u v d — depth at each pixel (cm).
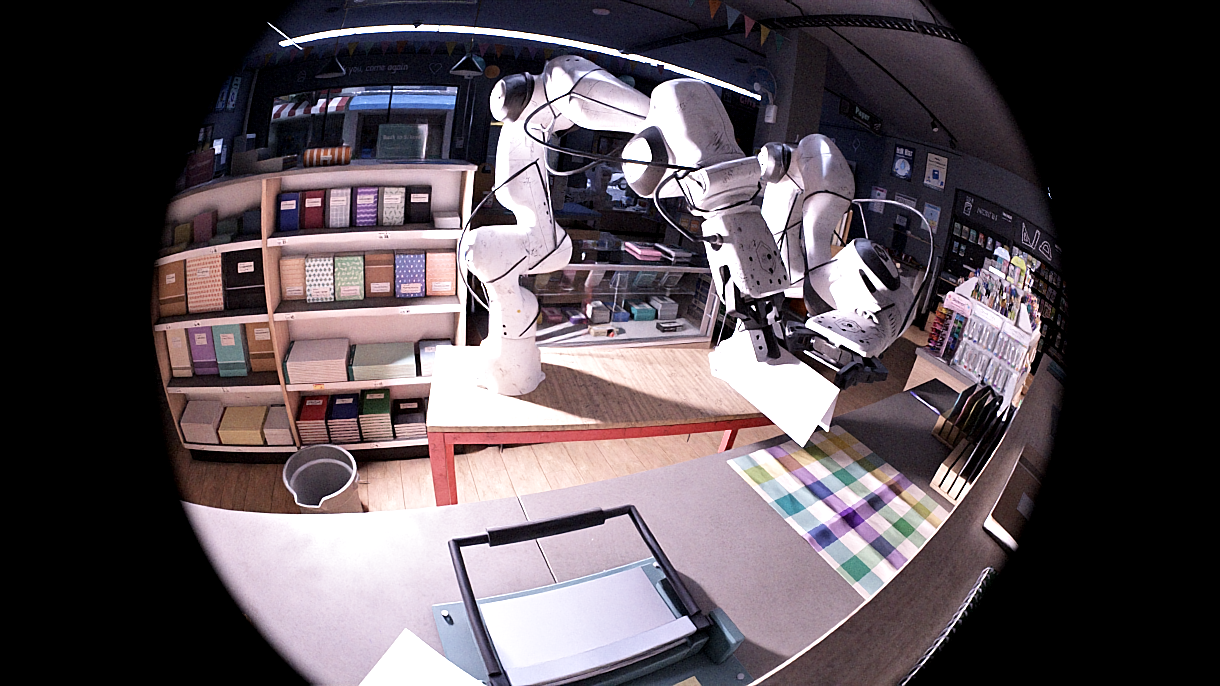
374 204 149.3
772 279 47.8
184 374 122.9
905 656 11.3
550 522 50.1
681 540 62.8
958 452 79.3
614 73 706.7
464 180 159.0
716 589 54.1
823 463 84.7
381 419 173.9
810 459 85.7
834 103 539.4
